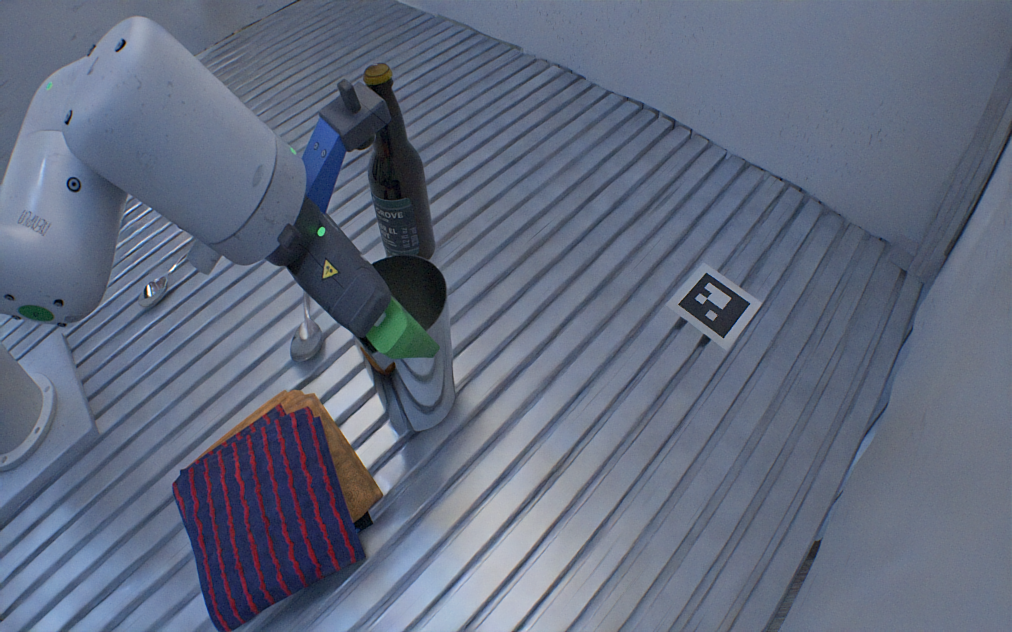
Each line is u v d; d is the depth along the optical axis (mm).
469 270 691
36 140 250
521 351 612
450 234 739
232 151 278
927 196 598
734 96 748
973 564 155
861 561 312
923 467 283
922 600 181
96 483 542
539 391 590
